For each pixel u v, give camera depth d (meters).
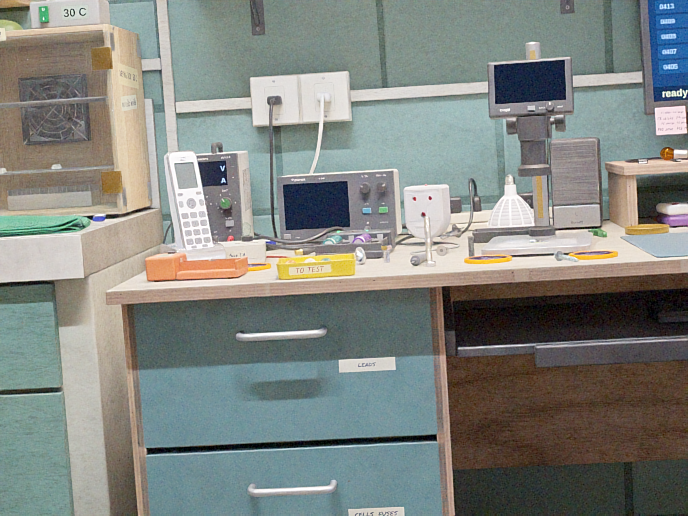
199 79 2.424
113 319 2.042
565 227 2.241
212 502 1.819
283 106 2.373
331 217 2.271
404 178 2.419
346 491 1.806
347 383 1.791
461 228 2.228
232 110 2.427
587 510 2.458
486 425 2.402
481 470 2.463
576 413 2.389
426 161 2.413
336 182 2.263
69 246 1.883
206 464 1.815
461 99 2.398
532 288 2.372
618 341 1.737
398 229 2.280
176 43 2.421
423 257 1.861
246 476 1.813
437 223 2.098
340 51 2.403
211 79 2.423
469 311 2.098
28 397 1.926
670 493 2.444
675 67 2.239
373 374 1.787
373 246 1.962
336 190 2.264
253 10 2.368
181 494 1.821
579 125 2.389
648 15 2.242
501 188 2.410
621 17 2.365
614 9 2.364
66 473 1.933
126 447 2.078
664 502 2.447
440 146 2.409
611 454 2.392
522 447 2.402
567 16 2.372
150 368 1.806
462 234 2.294
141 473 1.822
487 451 2.407
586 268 1.715
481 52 2.387
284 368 1.794
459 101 2.399
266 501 1.814
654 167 2.130
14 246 1.888
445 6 2.383
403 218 2.427
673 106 2.239
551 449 2.399
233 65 2.418
